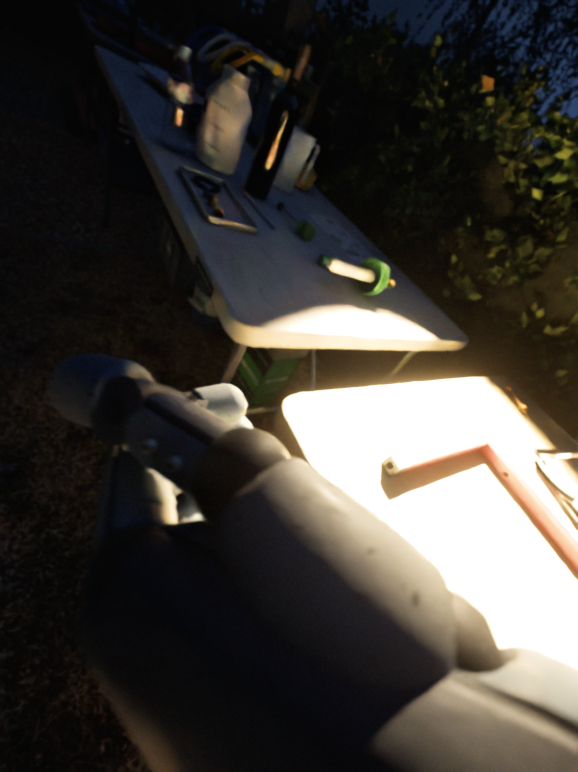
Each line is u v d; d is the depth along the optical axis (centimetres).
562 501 52.7
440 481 42.8
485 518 41.8
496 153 100.1
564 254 92.7
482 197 109.0
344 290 73.2
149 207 220.8
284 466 5.1
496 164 105.9
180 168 75.0
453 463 46.9
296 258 73.4
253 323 48.3
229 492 5.0
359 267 71.4
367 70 131.3
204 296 147.0
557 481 56.5
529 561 40.0
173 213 65.6
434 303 107.8
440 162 109.7
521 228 100.6
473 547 37.4
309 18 159.8
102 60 121.2
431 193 113.9
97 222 181.3
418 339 73.5
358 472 37.4
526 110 96.2
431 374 127.0
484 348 111.1
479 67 100.5
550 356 91.5
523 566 39.0
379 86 135.9
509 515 44.5
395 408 49.8
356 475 36.9
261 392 130.4
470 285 111.8
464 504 41.8
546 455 61.5
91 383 6.6
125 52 158.2
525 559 40.0
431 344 78.4
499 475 50.0
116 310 142.0
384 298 81.5
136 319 143.8
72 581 76.5
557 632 34.5
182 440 5.7
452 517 39.2
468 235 110.4
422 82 114.8
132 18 156.2
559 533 44.1
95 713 65.0
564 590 39.3
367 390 49.8
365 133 146.1
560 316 94.2
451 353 115.8
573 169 85.5
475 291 112.4
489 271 98.3
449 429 52.8
